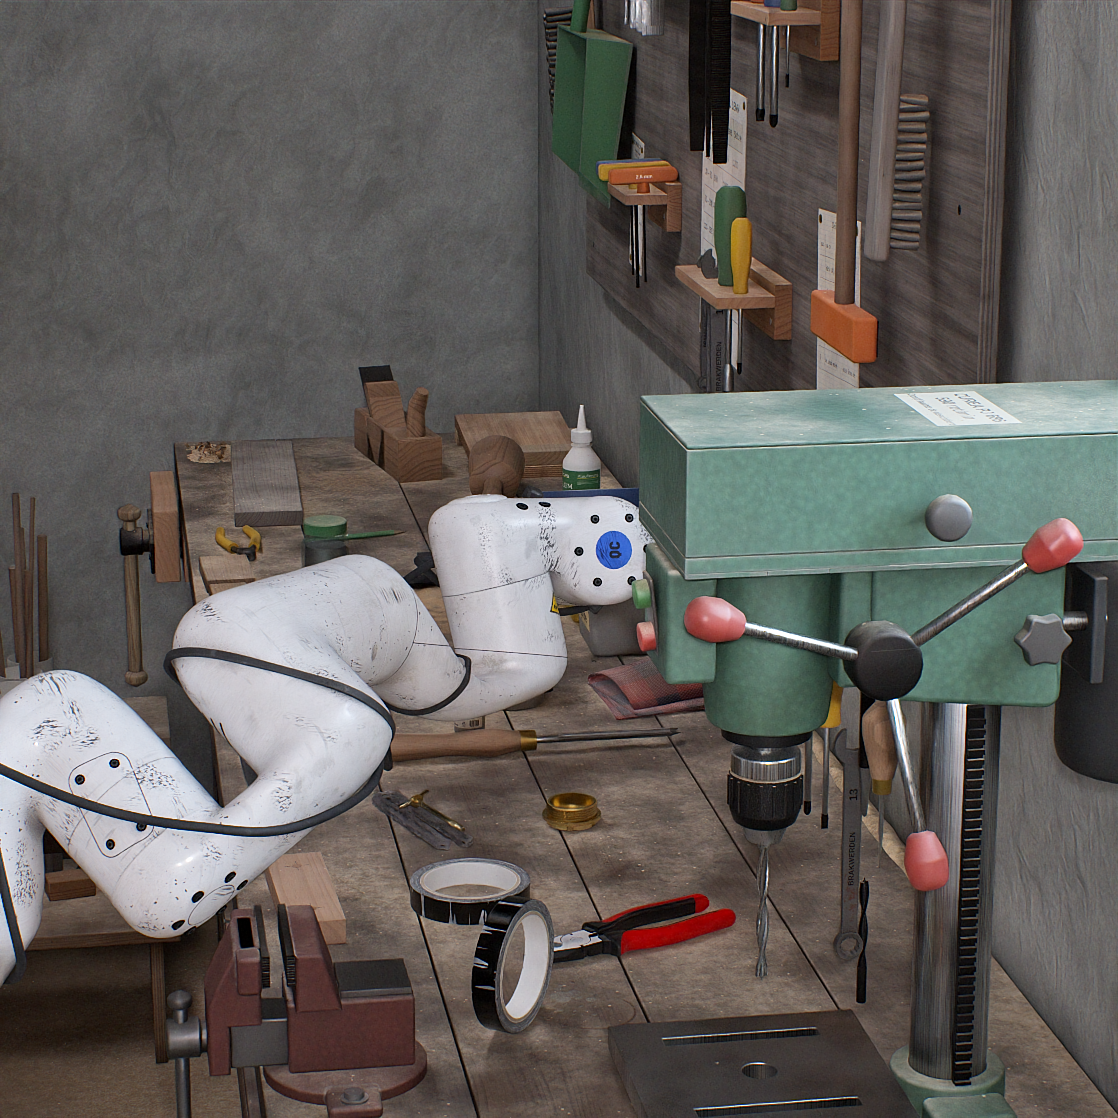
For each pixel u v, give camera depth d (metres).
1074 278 2.053
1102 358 2.002
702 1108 1.660
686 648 1.594
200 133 4.550
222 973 2.036
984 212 2.165
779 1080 1.696
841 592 1.586
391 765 1.745
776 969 2.281
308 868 2.439
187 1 4.494
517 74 4.519
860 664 1.554
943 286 2.274
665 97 3.358
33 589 4.755
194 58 4.518
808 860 2.517
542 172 4.514
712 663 1.600
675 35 3.284
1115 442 1.568
